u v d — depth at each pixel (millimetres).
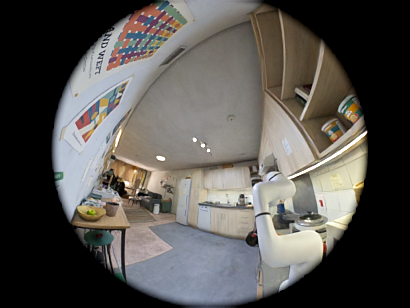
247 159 2677
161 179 4778
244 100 927
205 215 2045
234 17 154
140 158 3200
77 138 107
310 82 239
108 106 234
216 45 436
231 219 1701
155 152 2491
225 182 2516
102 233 263
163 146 2103
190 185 2826
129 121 1234
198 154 2462
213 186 2644
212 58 544
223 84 776
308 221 218
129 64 149
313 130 244
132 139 1808
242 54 481
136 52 123
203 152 2325
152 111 1096
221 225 1720
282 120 449
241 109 1054
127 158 3435
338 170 194
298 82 274
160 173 5149
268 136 837
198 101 986
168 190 3844
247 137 1613
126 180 3858
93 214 217
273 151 769
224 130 1474
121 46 63
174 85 783
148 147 2192
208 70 650
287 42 132
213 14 109
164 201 3267
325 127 170
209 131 1519
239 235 1406
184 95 906
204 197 2726
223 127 1406
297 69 218
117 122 592
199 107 1069
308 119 271
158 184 4703
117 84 182
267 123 764
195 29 188
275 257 74
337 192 178
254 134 1511
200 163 3219
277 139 611
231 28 294
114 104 284
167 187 4157
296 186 721
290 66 222
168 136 1693
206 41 407
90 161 307
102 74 82
